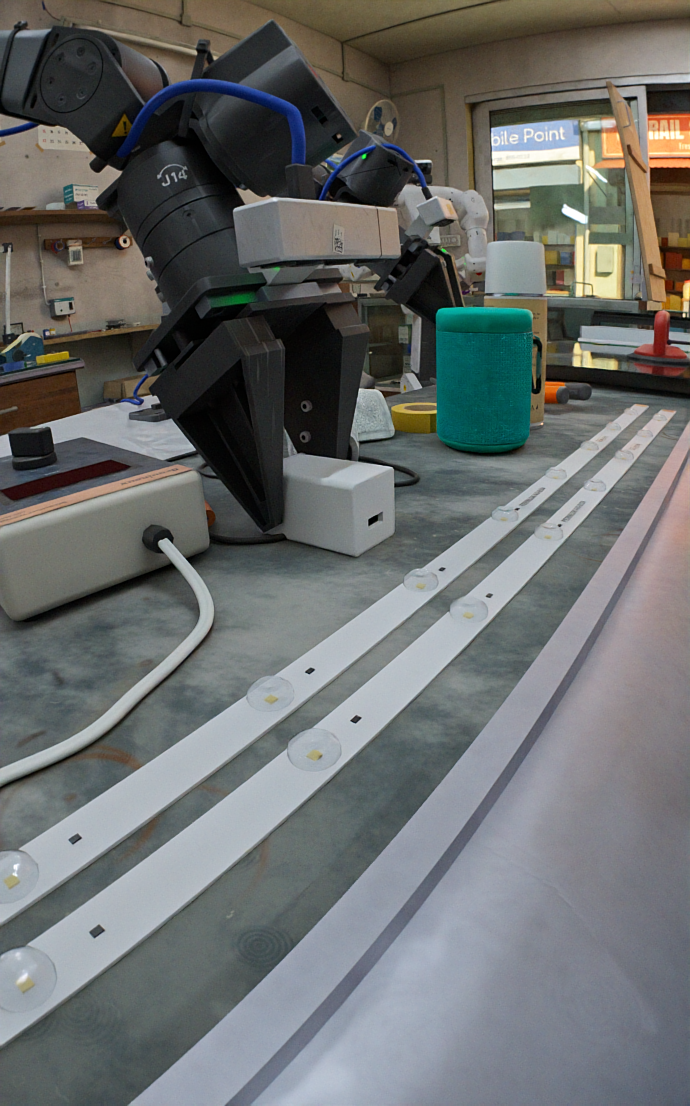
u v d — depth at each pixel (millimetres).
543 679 99
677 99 3039
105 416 916
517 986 55
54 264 2450
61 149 2296
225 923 113
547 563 269
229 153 250
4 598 226
